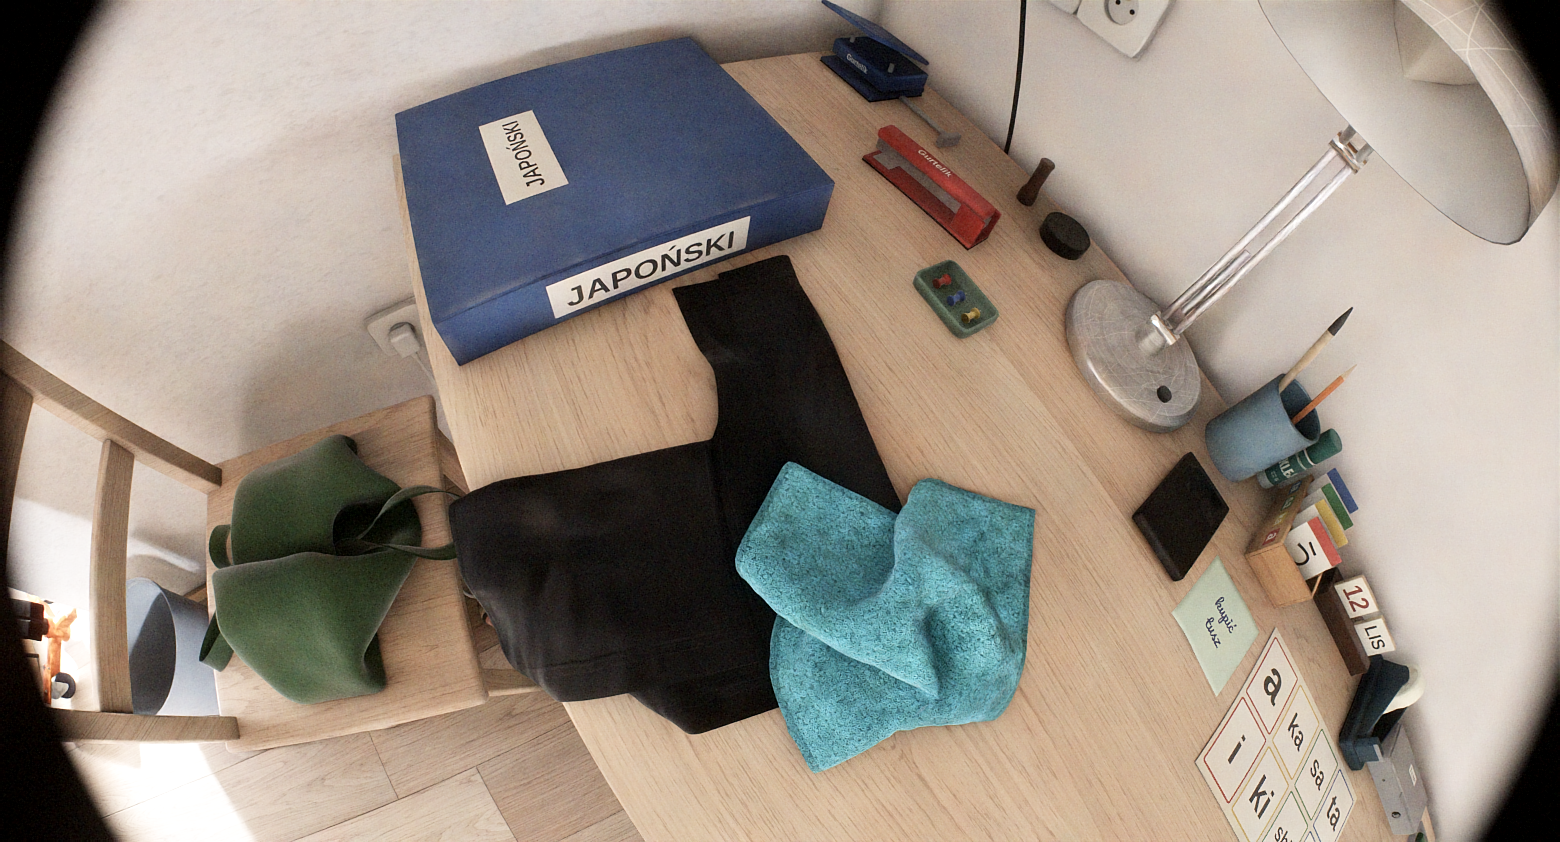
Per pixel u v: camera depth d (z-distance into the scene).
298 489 0.429
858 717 0.267
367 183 0.460
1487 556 0.243
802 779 0.264
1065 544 0.364
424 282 0.304
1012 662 0.304
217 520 0.459
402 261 0.573
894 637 0.263
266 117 0.322
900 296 0.443
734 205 0.382
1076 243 0.509
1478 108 0.086
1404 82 0.115
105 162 0.210
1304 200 0.340
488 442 0.320
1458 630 0.273
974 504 0.360
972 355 0.429
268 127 0.330
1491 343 0.218
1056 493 0.383
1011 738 0.292
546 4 0.428
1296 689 0.332
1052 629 0.332
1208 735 0.307
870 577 0.309
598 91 0.428
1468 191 0.101
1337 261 0.333
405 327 0.629
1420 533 0.313
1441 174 0.113
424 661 0.471
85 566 0.417
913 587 0.273
